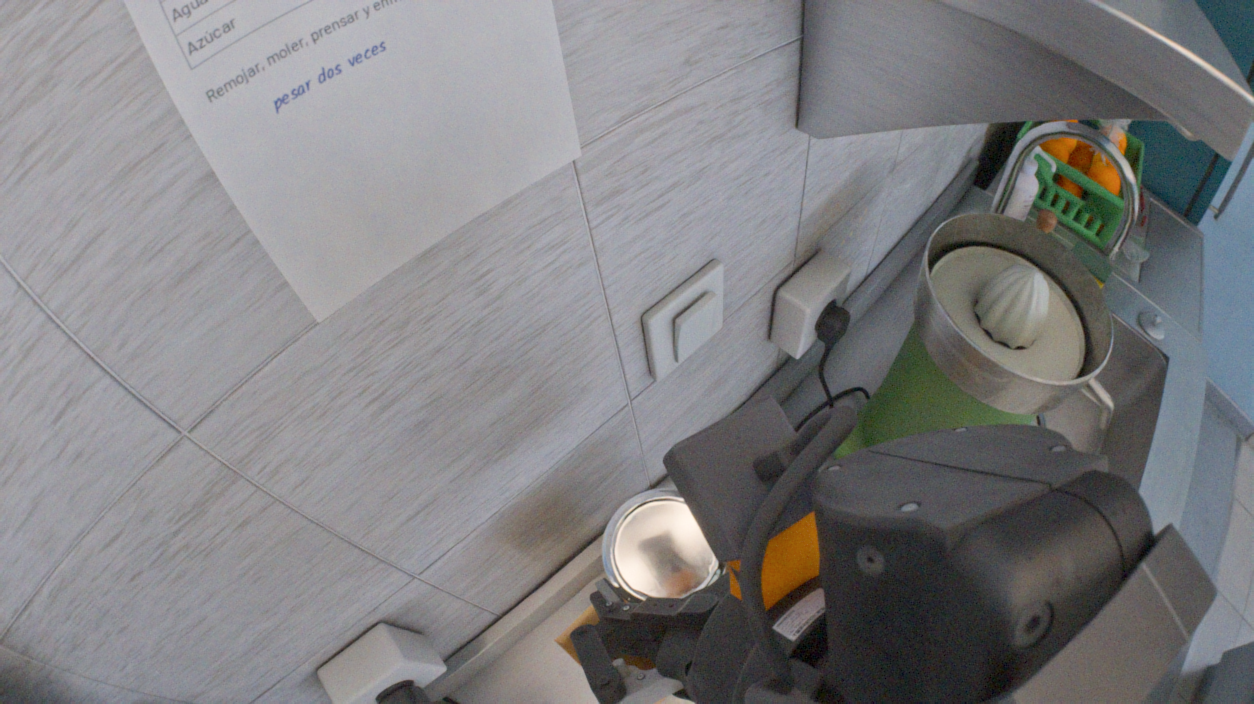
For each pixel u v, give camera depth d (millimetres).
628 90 246
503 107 206
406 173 194
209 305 161
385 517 303
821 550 98
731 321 485
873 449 119
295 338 200
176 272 145
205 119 126
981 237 451
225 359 177
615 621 220
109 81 94
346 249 194
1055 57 182
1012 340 382
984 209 877
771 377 661
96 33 82
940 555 66
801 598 138
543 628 563
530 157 232
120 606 177
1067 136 483
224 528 214
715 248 391
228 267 160
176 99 115
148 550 182
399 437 275
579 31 207
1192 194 759
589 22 207
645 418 475
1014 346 382
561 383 353
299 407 217
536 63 203
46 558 132
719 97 295
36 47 67
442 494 331
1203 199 733
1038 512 59
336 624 327
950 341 373
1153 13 111
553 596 534
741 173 357
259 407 200
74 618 152
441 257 231
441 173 205
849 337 748
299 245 177
